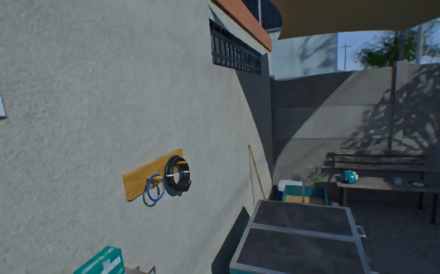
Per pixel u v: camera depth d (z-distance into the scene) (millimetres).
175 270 1051
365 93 3256
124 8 766
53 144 552
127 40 778
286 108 3692
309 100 3542
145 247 860
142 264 844
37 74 520
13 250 476
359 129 3380
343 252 1251
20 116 489
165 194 981
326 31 2680
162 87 964
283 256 1259
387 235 2730
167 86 998
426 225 2853
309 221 1565
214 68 1496
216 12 1533
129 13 788
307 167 3771
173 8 1045
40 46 526
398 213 3153
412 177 3266
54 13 555
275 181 3990
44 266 532
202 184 1321
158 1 940
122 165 755
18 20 486
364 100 3278
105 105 693
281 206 1795
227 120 1731
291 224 1548
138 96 828
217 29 1633
